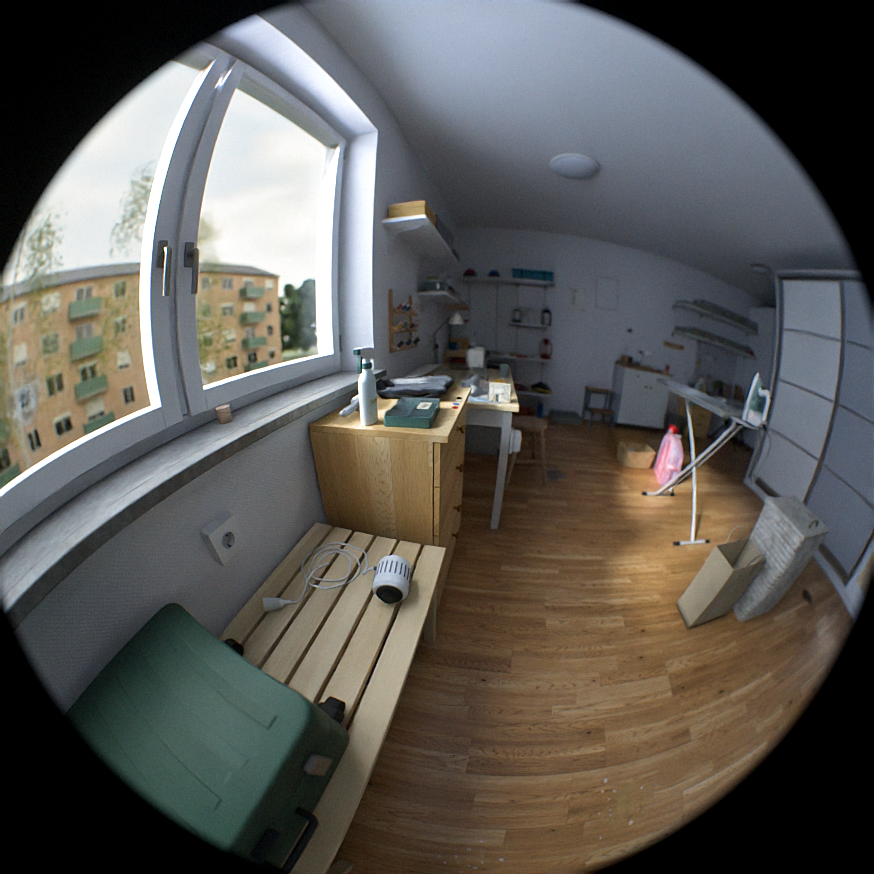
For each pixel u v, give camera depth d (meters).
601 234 2.407
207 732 0.124
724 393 2.637
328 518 0.947
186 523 0.406
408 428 0.775
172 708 0.128
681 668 0.559
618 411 3.067
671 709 0.417
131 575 0.255
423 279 1.872
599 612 0.968
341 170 0.867
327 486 0.888
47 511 0.143
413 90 0.627
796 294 0.683
